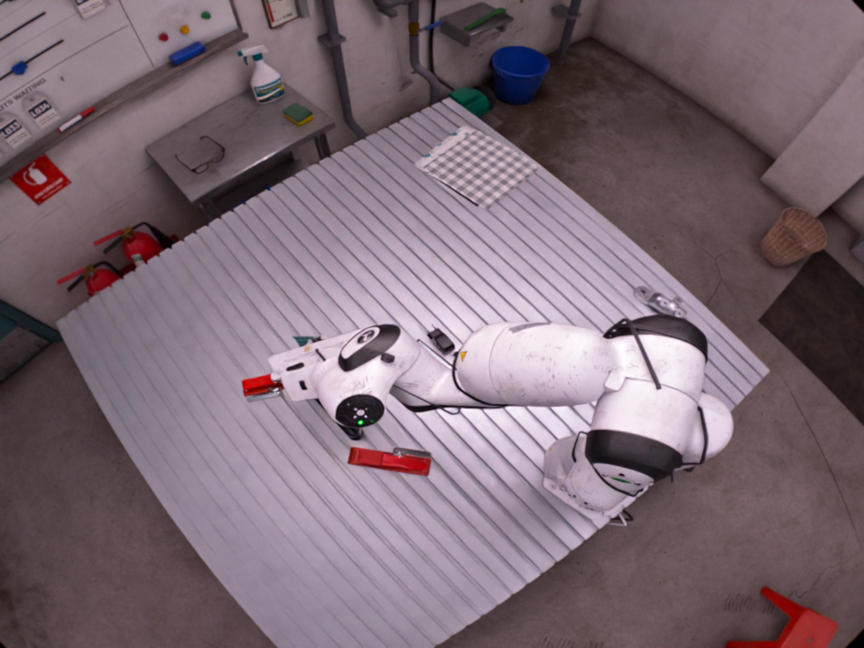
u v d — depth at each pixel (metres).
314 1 1.609
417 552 1.083
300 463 1.159
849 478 1.886
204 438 1.177
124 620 1.673
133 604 1.704
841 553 1.752
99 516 1.842
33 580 1.708
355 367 0.769
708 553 1.796
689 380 0.526
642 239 2.347
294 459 1.162
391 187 1.453
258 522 1.103
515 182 1.460
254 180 2.171
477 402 0.701
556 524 1.105
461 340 1.276
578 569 1.792
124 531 1.824
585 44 2.918
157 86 1.508
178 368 1.246
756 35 2.085
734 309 2.209
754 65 2.235
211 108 1.749
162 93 1.546
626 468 0.505
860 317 2.190
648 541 1.826
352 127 2.225
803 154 2.166
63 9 1.041
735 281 2.266
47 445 1.950
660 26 2.505
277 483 1.140
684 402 0.517
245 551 1.076
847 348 2.126
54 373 2.080
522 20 2.428
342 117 2.274
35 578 1.712
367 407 0.746
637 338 0.543
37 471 1.902
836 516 1.821
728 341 1.274
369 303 1.314
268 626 1.008
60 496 1.865
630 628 1.689
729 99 2.533
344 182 1.461
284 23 1.603
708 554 1.794
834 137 1.949
